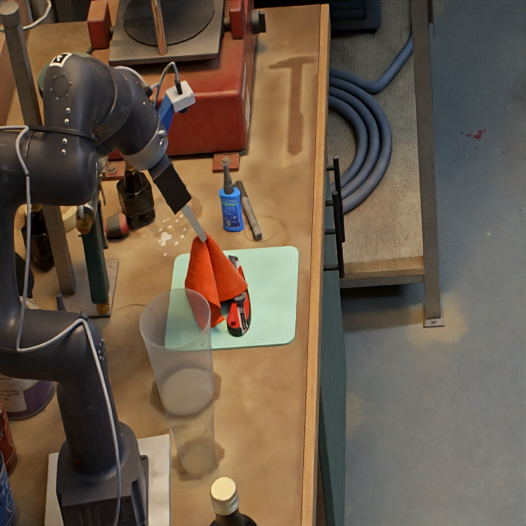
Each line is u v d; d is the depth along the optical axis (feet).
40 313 6.966
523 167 14.089
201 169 9.241
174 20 9.301
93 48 9.372
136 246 8.822
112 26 9.409
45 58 10.055
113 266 8.696
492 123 14.525
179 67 9.224
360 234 12.842
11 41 7.657
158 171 7.623
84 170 6.729
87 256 8.175
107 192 9.146
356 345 12.725
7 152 6.737
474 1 15.832
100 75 6.888
